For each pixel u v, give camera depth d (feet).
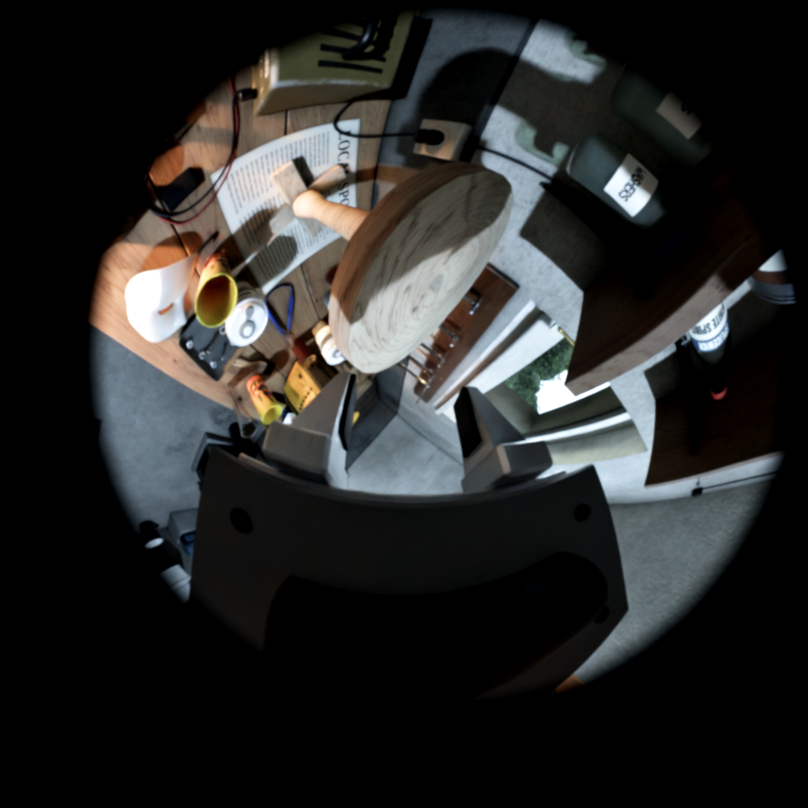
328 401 0.187
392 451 6.629
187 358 0.367
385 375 4.424
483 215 0.389
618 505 1.928
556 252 0.802
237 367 0.962
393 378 4.165
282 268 0.948
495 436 0.205
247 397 1.211
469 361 2.011
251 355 1.090
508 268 1.068
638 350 0.287
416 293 0.443
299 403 1.661
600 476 1.818
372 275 0.262
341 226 0.538
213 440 2.164
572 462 2.123
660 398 0.709
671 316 0.172
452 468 6.858
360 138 0.523
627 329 0.337
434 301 0.593
